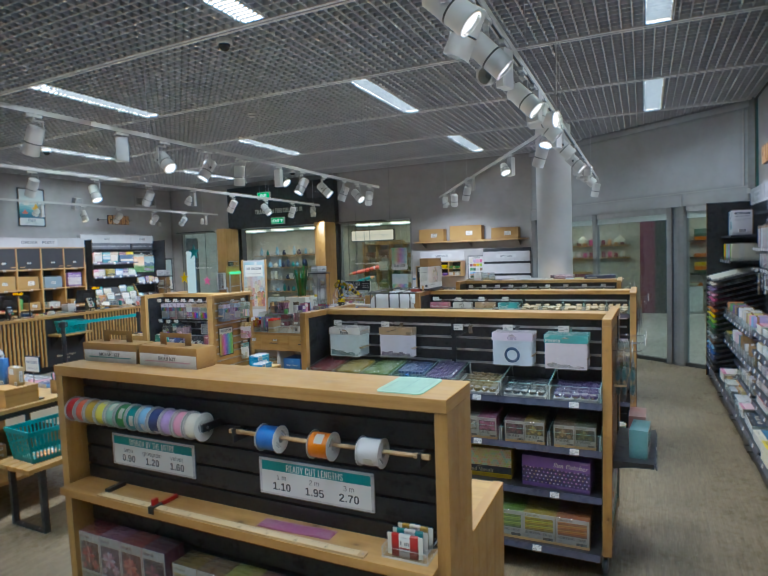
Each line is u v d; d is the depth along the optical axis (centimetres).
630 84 615.9
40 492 349.2
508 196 1044.8
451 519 139.2
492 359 337.4
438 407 136.7
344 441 159.4
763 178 653.5
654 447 300.5
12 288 1005.2
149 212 1346.6
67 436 200.5
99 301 1192.3
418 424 149.2
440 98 651.5
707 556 300.2
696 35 471.9
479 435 311.7
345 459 159.7
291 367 768.6
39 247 1050.4
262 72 535.9
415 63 531.3
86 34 433.4
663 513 352.2
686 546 311.6
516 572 293.9
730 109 704.1
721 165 721.3
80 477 205.0
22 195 1063.1
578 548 286.7
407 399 140.1
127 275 1247.3
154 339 612.2
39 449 353.7
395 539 145.2
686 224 773.6
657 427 522.0
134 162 989.0
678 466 426.9
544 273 813.4
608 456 281.9
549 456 301.0
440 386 149.8
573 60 531.7
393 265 1150.0
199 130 766.3
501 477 316.0
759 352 455.6
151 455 193.0
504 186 1046.7
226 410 177.5
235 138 824.6
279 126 759.6
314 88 597.0
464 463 149.4
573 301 486.5
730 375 604.8
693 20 435.9
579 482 291.7
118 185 1263.4
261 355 601.2
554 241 801.4
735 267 702.2
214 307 563.5
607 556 285.2
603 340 279.4
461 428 147.0
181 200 1391.3
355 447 146.4
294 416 166.3
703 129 739.2
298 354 805.6
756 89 641.3
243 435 170.0
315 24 431.4
